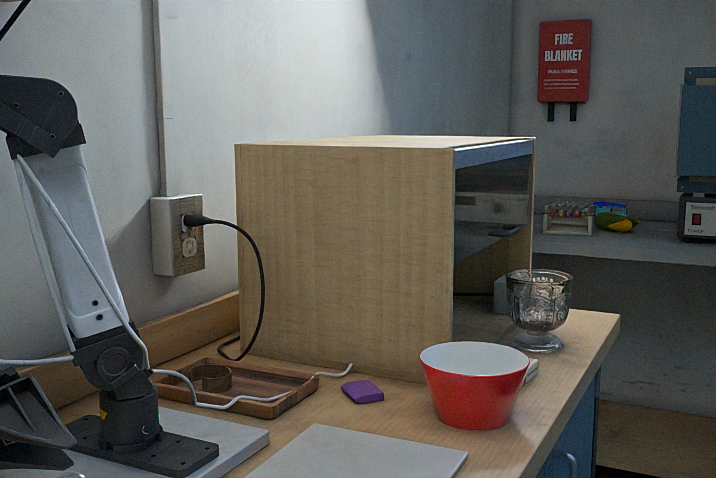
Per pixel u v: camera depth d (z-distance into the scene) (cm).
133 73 112.6
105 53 107.5
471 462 86.0
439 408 96.1
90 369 79.1
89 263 75.3
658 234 243.0
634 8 267.4
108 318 79.2
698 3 258.2
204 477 79.8
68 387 103.0
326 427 93.9
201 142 127.8
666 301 277.3
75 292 78.0
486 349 103.7
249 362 120.5
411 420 97.7
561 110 283.9
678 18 261.6
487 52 261.9
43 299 100.9
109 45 108.0
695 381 277.0
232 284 138.7
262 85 142.6
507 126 290.4
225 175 134.4
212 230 132.3
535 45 284.6
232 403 98.8
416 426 95.8
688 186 225.8
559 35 276.1
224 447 85.9
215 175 131.9
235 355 124.0
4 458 69.9
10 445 71.2
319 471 82.5
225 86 132.6
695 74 220.5
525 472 85.1
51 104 72.5
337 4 165.9
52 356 101.7
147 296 118.8
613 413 278.6
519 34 286.6
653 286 278.6
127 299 114.9
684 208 224.5
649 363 283.4
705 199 221.6
